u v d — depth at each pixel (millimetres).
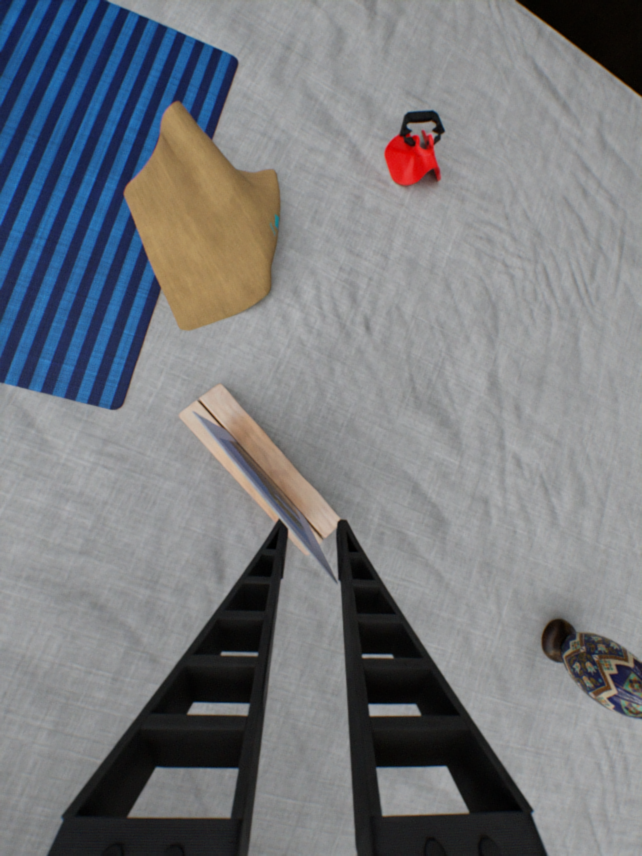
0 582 243
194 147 224
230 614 112
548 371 369
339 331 318
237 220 255
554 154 397
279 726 278
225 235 261
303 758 281
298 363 307
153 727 80
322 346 313
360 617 114
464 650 321
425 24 370
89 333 269
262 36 324
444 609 320
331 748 286
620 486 380
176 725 81
